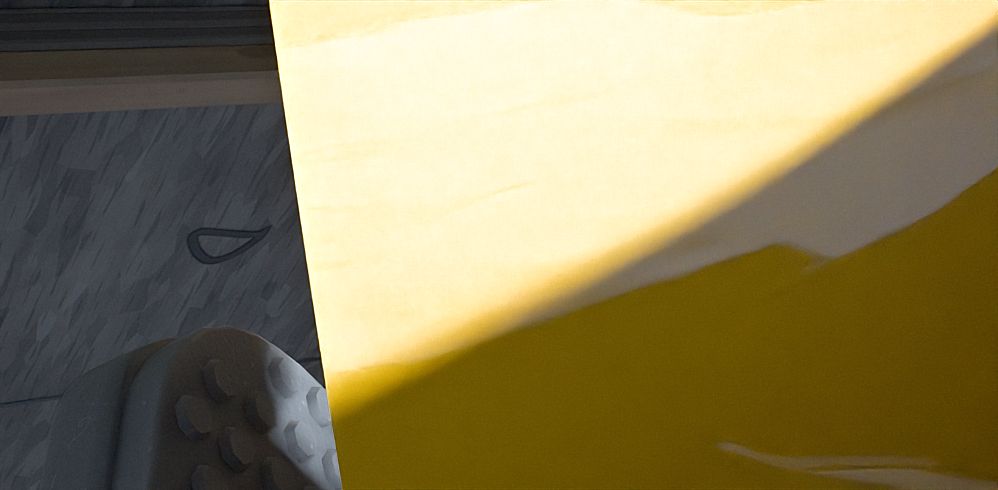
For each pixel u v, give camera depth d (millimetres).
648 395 88
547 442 89
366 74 84
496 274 86
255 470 118
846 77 85
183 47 412
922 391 90
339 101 84
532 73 85
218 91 416
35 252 464
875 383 90
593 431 89
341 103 84
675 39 85
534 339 87
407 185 85
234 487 115
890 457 92
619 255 86
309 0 84
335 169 84
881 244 87
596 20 85
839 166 86
